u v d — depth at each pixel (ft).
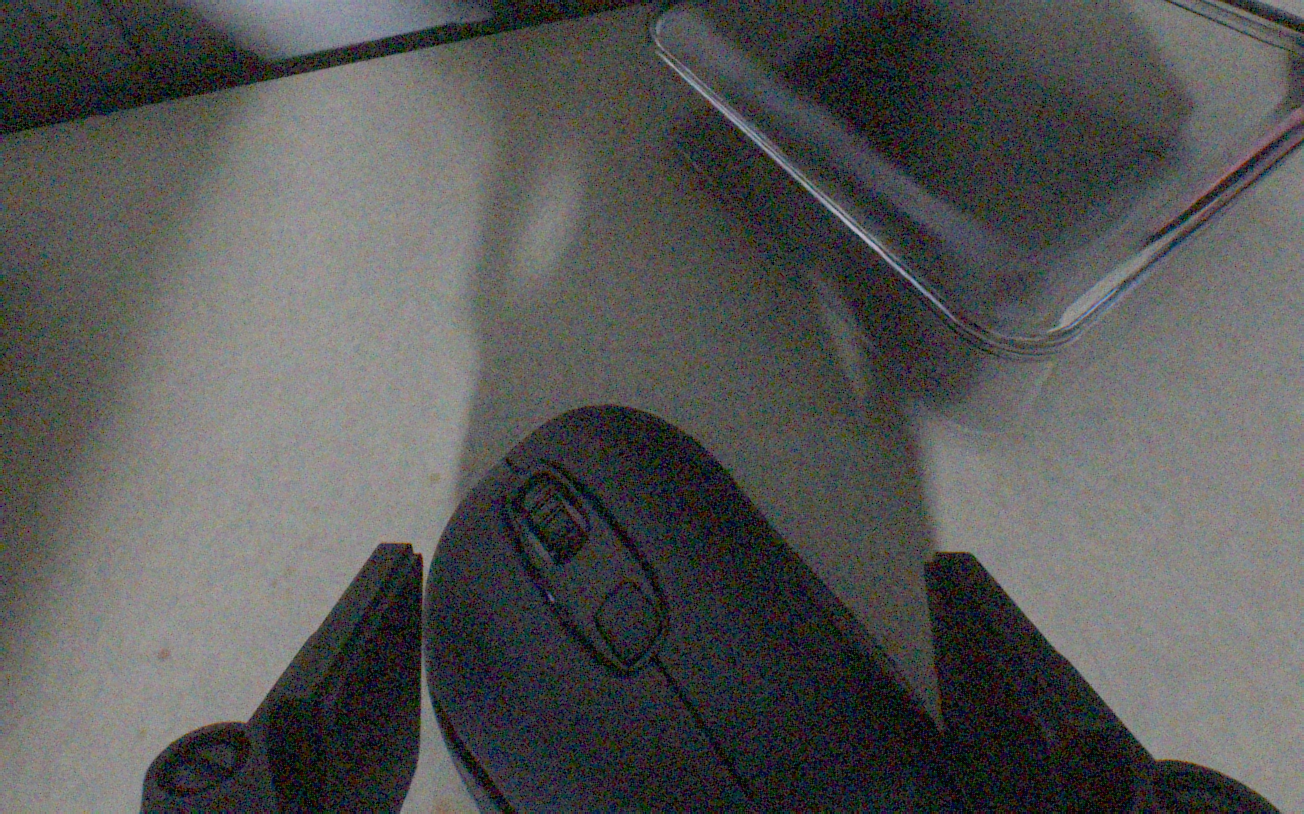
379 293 0.647
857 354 0.546
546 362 0.576
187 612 0.478
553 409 0.546
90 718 0.442
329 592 0.475
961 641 0.330
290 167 0.788
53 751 0.433
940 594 0.352
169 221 0.752
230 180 0.785
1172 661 0.394
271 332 0.632
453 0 0.956
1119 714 0.381
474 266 0.655
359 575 0.364
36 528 0.533
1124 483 0.459
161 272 0.701
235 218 0.742
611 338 0.583
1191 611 0.408
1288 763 0.360
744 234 0.641
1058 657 0.288
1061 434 0.485
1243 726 0.372
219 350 0.626
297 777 0.273
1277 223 0.578
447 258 0.666
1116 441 0.478
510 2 0.986
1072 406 0.497
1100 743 0.251
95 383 0.619
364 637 0.321
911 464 0.484
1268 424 0.473
